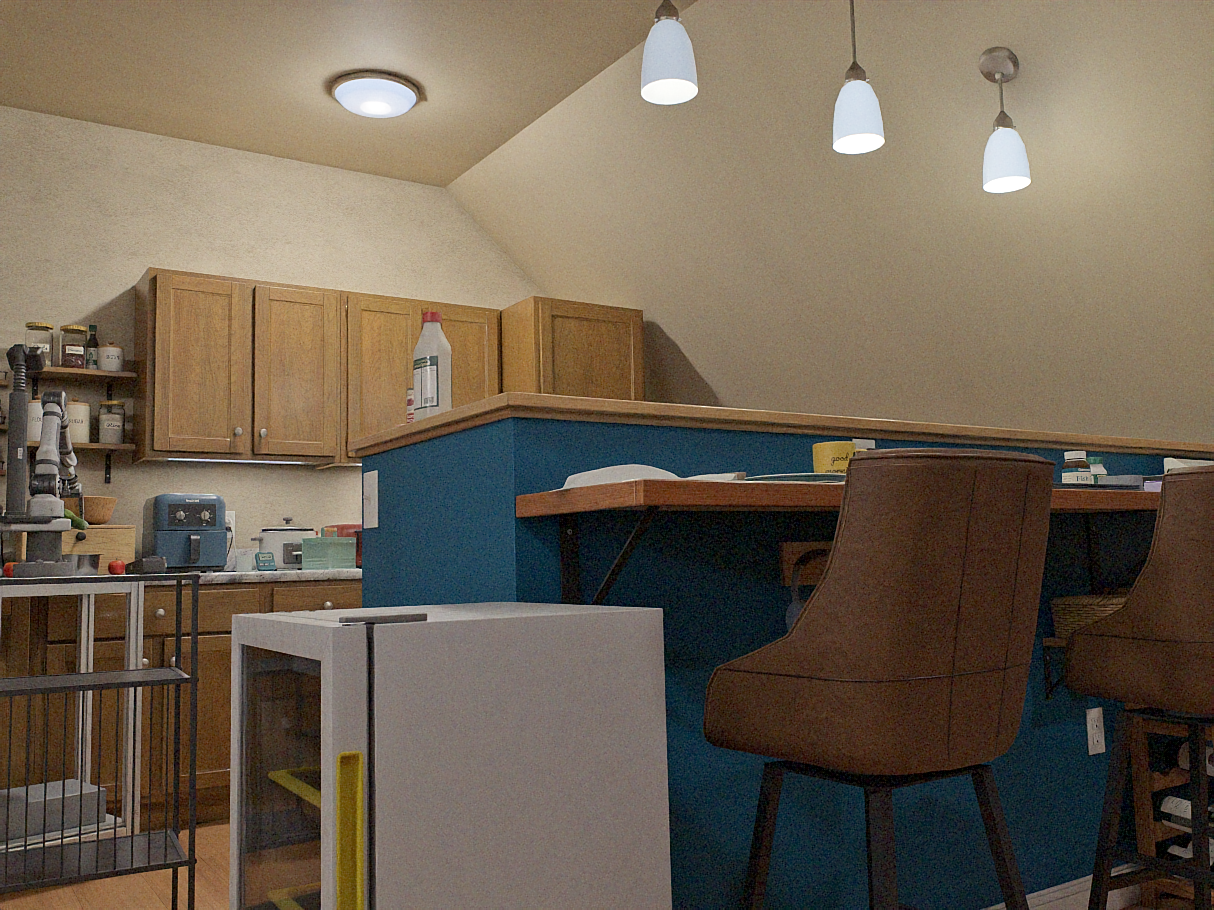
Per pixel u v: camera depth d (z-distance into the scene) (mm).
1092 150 3231
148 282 4199
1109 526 2871
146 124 4461
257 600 3993
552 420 1938
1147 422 3978
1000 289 3859
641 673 1392
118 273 4427
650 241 4743
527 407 1886
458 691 1253
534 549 1891
